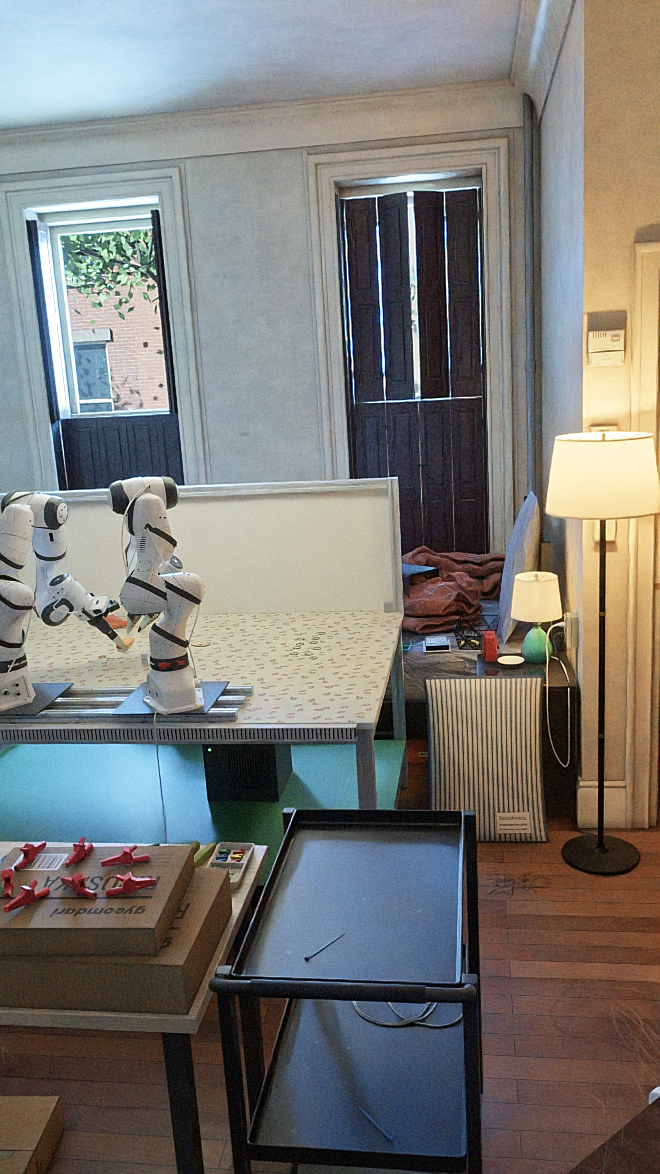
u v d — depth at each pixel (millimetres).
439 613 4520
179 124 5277
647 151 3190
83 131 5334
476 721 3680
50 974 1672
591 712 3667
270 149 5318
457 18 4025
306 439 5680
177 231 5472
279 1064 1931
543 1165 2206
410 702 4305
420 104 5103
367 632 3739
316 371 5573
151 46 4148
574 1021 2675
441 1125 1753
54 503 3093
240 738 2833
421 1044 1964
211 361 5649
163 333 5661
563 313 4049
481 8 3926
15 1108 2337
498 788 3657
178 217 5448
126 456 6063
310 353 5560
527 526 4154
